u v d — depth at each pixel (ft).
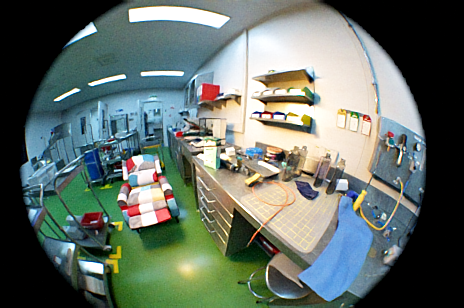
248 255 2.639
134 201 2.744
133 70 4.930
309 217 0.927
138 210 2.425
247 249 2.862
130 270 1.427
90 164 4.154
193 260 2.394
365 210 0.734
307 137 2.255
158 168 4.580
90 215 1.993
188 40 3.081
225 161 2.115
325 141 1.875
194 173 3.743
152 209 2.632
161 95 11.706
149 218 2.339
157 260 2.121
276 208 1.118
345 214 0.808
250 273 2.016
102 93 6.647
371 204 0.777
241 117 4.029
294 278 0.741
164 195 3.353
